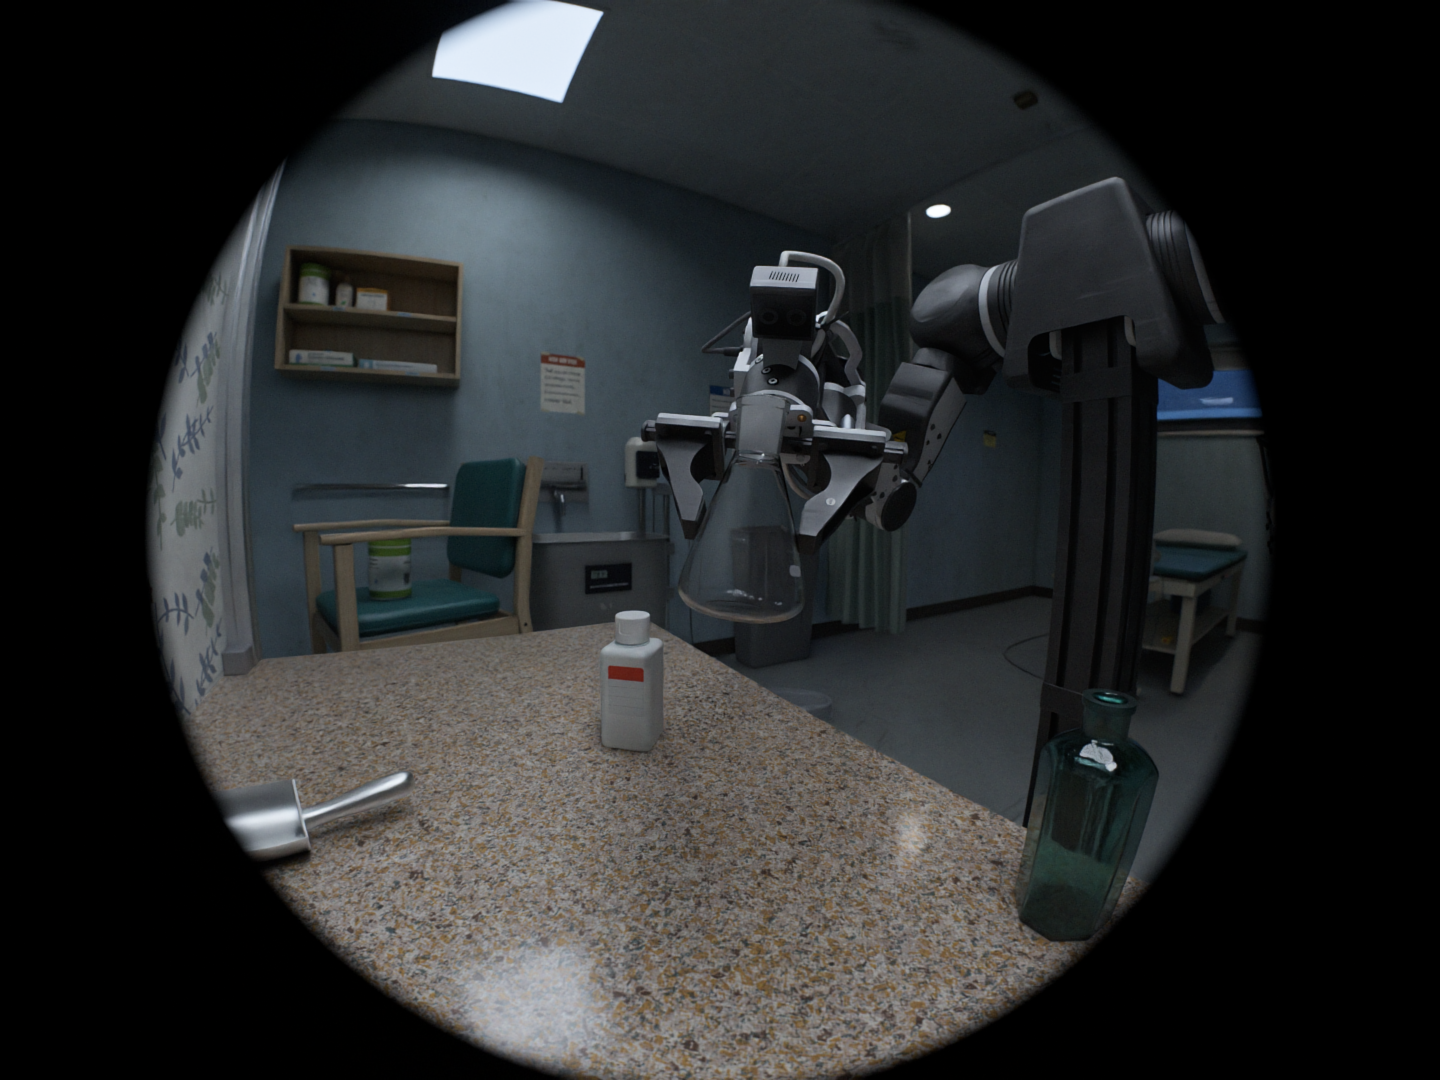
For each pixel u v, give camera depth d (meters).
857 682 2.537
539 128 2.073
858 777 0.448
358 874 0.295
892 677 2.604
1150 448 0.381
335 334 1.878
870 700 2.308
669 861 0.338
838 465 0.287
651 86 1.840
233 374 0.623
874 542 2.766
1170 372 0.326
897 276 2.593
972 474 4.088
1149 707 2.059
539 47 1.568
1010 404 4.334
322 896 0.265
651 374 2.607
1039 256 0.387
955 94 1.771
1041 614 3.951
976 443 4.091
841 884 0.314
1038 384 0.416
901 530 2.689
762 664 2.742
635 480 2.233
